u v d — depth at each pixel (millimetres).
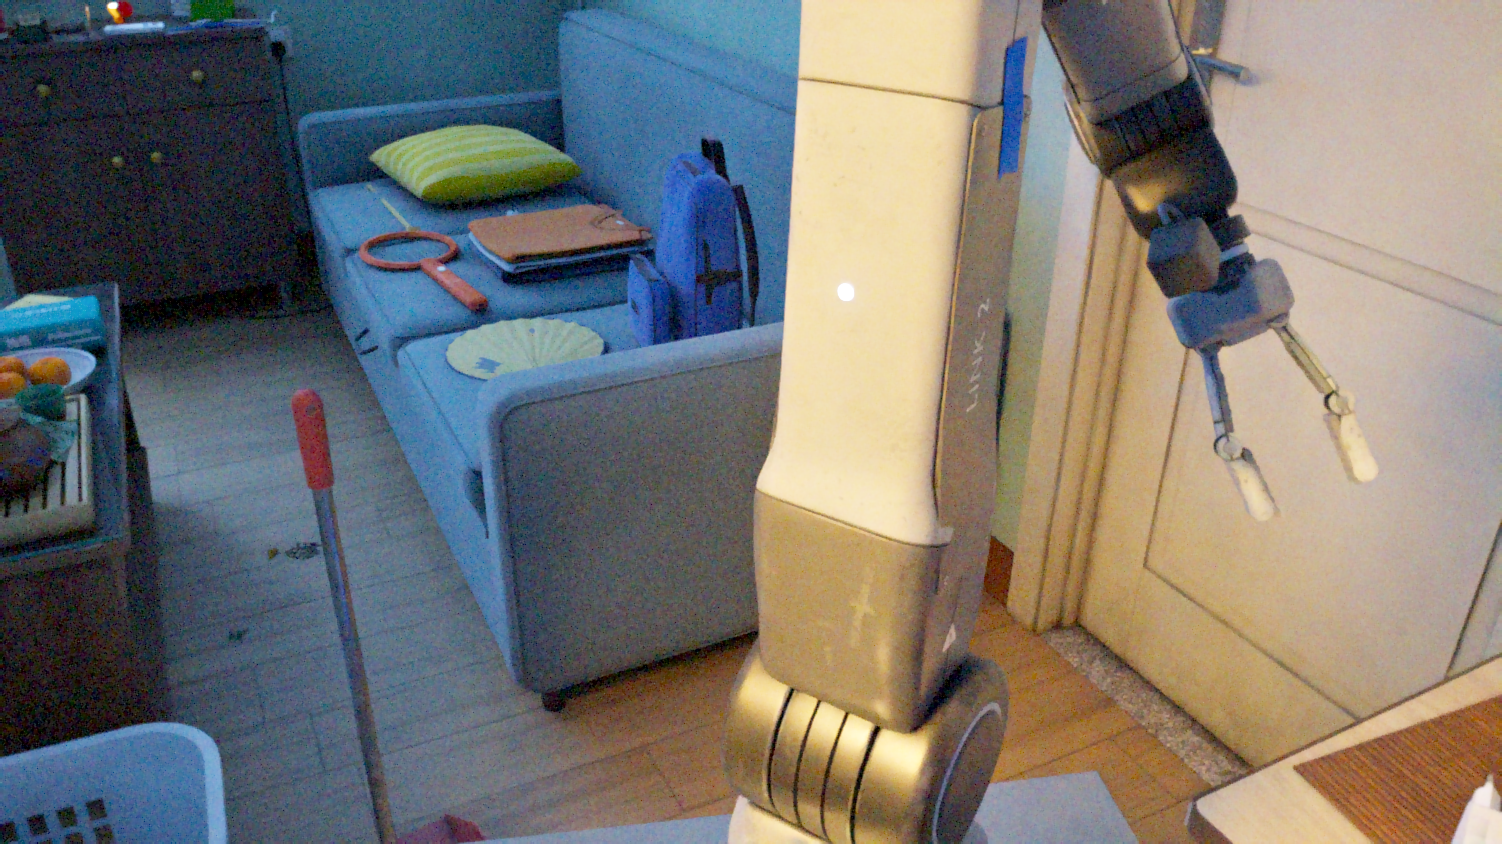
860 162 359
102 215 2995
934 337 368
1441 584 1401
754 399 1720
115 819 1443
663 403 1649
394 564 2218
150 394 2860
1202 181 549
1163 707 1875
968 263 365
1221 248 556
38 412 1658
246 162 3102
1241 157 1546
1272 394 1581
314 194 2997
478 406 1608
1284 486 1592
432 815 1657
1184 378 1728
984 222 367
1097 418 1865
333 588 1160
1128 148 569
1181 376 1727
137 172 2991
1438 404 1360
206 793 1340
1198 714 1828
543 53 3712
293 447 2626
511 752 1773
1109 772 1745
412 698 1879
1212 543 1735
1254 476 567
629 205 2869
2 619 1473
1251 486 568
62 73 2821
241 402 2825
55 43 2781
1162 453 1791
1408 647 1460
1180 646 1836
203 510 2382
